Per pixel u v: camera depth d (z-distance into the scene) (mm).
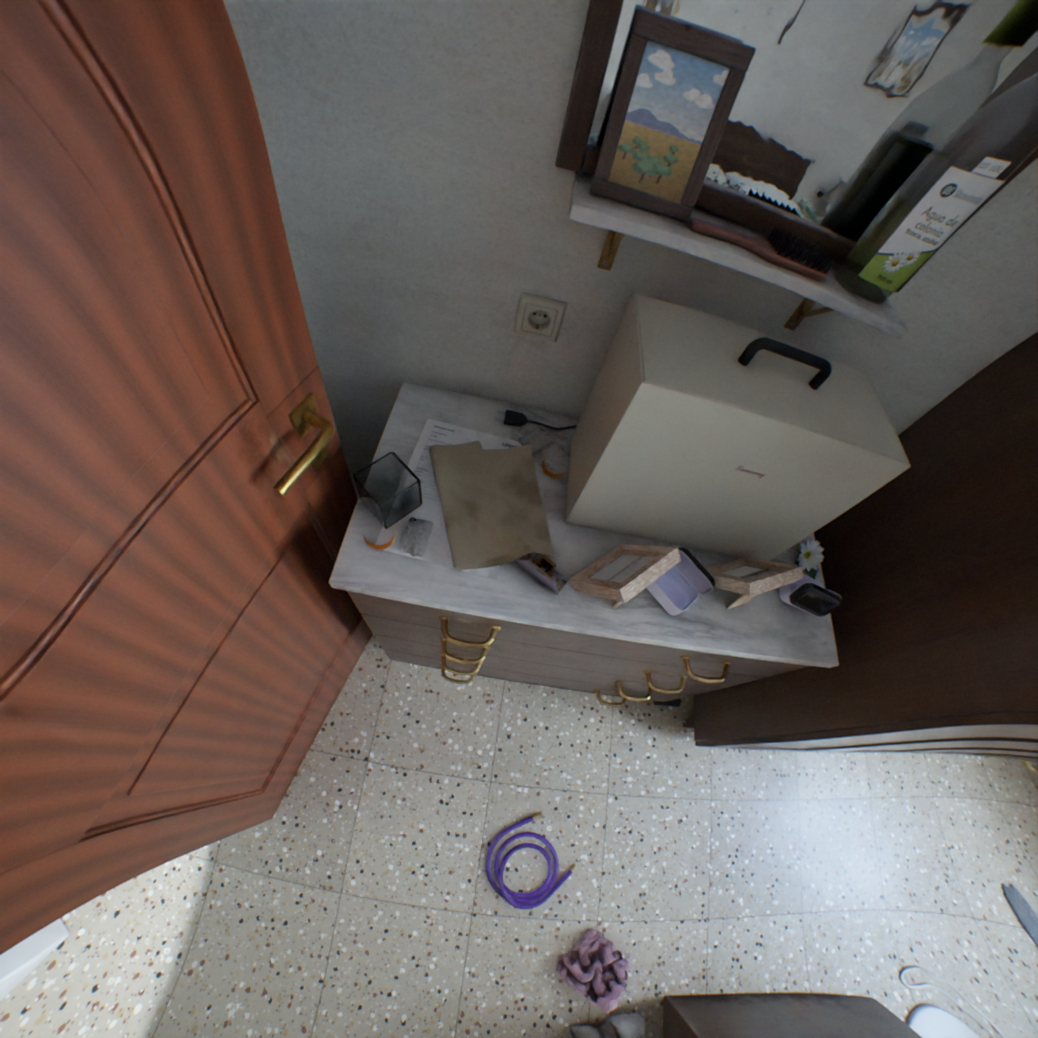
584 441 717
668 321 535
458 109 439
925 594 669
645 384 464
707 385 483
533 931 1076
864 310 465
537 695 1420
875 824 1350
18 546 260
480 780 1265
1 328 207
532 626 733
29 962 814
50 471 265
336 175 519
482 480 771
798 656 713
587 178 484
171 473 396
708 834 1276
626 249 579
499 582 688
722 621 721
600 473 620
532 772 1301
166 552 418
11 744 299
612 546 755
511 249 604
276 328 441
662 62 344
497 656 1002
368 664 1374
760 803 1346
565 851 1201
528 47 376
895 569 747
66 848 392
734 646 702
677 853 1236
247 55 397
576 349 755
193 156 257
